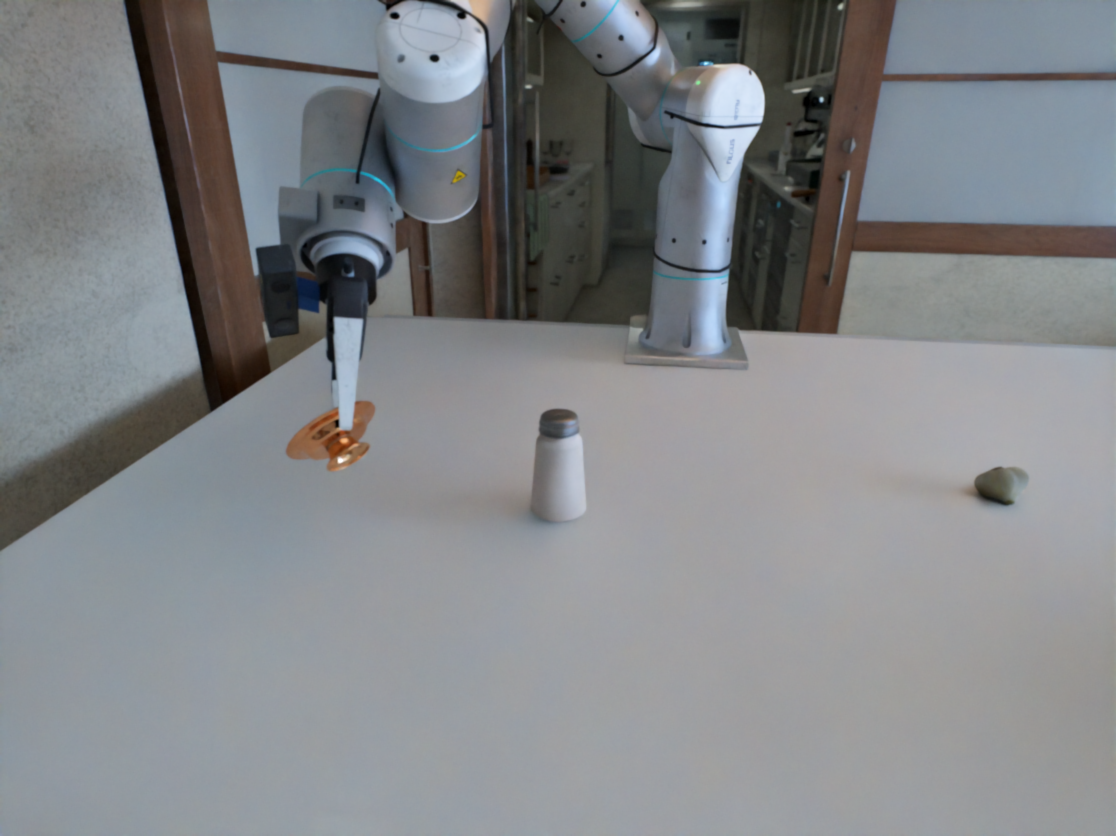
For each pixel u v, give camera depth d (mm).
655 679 511
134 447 1044
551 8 962
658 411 968
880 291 1973
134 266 1019
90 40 916
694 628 561
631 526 699
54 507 910
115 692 499
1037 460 833
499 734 466
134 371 1033
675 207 1083
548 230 3314
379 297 1812
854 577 623
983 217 1861
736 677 513
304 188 708
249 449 858
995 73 1719
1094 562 644
